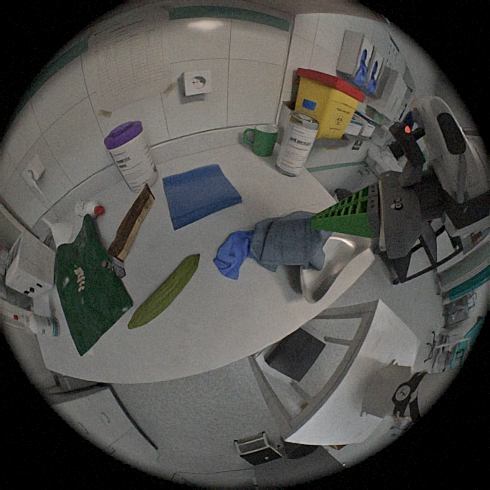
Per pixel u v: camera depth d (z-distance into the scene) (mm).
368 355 181
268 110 436
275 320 241
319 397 162
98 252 243
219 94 329
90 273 231
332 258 305
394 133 56
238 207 358
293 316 245
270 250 261
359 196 139
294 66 281
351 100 280
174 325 223
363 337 214
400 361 141
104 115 204
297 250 234
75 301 190
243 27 131
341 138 480
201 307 245
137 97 224
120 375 141
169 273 270
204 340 215
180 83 252
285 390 697
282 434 104
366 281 1167
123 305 215
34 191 146
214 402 625
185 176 377
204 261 289
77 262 236
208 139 445
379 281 1163
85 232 250
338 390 148
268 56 239
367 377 149
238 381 746
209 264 286
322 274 286
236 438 391
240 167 436
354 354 197
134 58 118
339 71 288
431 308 851
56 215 251
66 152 190
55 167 184
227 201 349
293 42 187
